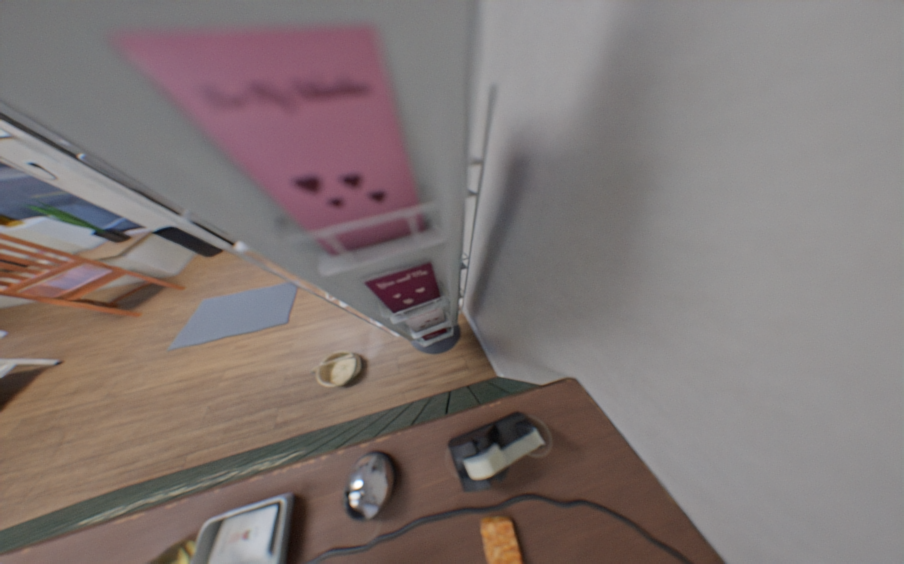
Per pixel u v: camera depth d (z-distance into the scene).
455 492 0.286
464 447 0.280
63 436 1.056
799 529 0.162
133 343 1.453
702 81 0.126
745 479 0.184
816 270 0.114
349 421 0.919
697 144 0.138
